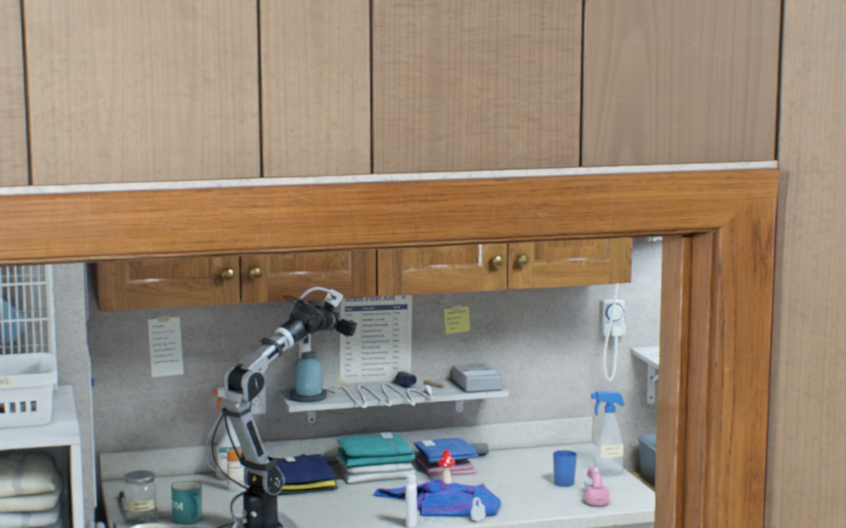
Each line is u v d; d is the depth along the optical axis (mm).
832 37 1535
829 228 1572
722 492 1586
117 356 4489
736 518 1592
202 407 4578
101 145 1379
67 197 1367
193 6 1377
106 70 1369
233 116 1403
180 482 4211
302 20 1403
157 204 1388
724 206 1527
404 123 1443
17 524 3396
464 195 1457
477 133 1463
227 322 4551
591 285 4814
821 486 1623
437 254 4339
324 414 4675
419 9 1428
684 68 1502
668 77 1500
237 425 4006
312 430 4675
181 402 4560
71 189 1383
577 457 4731
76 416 3492
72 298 3729
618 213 1501
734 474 1583
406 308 4679
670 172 1507
